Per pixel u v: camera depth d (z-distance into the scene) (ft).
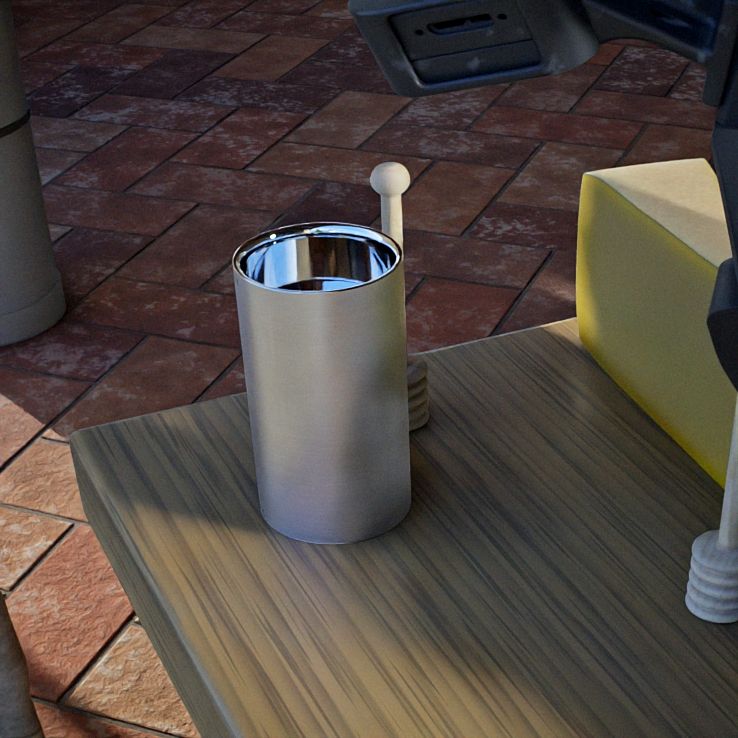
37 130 8.964
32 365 6.563
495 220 7.703
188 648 1.466
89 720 4.659
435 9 1.020
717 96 1.049
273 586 1.541
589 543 1.590
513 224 7.657
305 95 9.320
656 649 1.442
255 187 8.138
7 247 6.483
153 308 6.983
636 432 1.769
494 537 1.603
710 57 1.025
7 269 6.536
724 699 1.378
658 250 1.670
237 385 6.379
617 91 9.272
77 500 5.691
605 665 1.425
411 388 1.749
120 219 7.827
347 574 1.556
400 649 1.454
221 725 1.387
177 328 6.814
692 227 1.640
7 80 6.143
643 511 1.635
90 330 6.819
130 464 1.737
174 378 6.438
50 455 5.959
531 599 1.513
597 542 1.591
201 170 8.353
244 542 1.606
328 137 8.711
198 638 1.474
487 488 1.680
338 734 1.355
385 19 1.026
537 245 7.446
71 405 6.285
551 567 1.557
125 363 6.556
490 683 1.408
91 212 7.914
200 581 1.551
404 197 7.967
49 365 6.559
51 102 9.368
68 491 5.743
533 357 1.922
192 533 1.622
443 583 1.539
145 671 4.856
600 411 1.810
